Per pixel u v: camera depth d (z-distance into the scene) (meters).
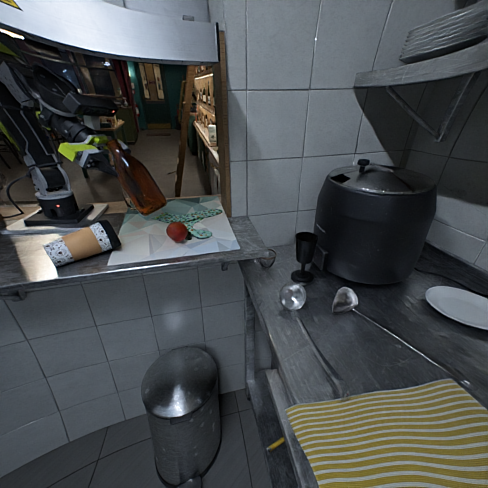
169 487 1.195
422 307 0.806
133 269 0.725
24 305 0.998
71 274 0.702
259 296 0.841
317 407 0.554
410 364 0.644
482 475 0.507
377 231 0.760
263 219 1.060
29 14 0.547
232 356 1.383
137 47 0.579
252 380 1.381
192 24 0.591
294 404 0.572
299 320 0.752
